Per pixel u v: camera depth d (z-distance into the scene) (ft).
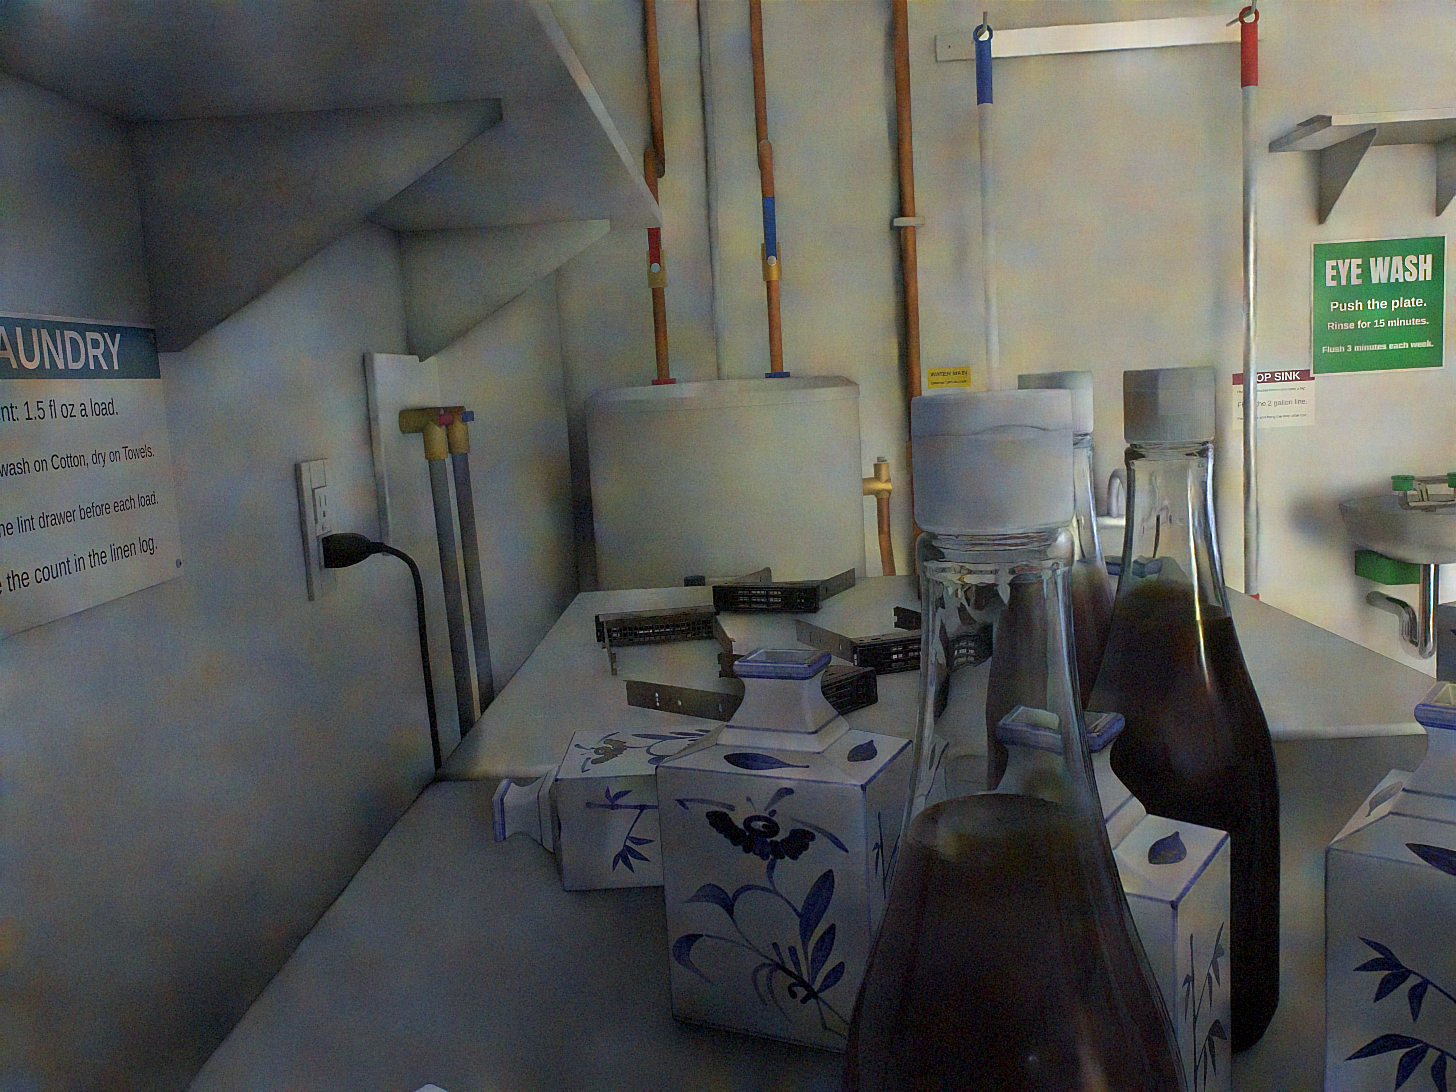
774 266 6.967
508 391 6.222
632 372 8.067
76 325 2.237
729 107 7.831
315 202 2.494
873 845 1.435
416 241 4.371
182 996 2.518
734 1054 1.482
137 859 2.370
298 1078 1.486
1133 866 1.109
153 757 2.453
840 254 7.933
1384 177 7.782
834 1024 1.467
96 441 2.284
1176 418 1.370
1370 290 7.861
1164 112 7.765
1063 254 7.896
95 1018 2.196
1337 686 2.909
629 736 2.176
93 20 1.824
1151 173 7.816
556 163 3.211
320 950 1.829
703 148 7.868
